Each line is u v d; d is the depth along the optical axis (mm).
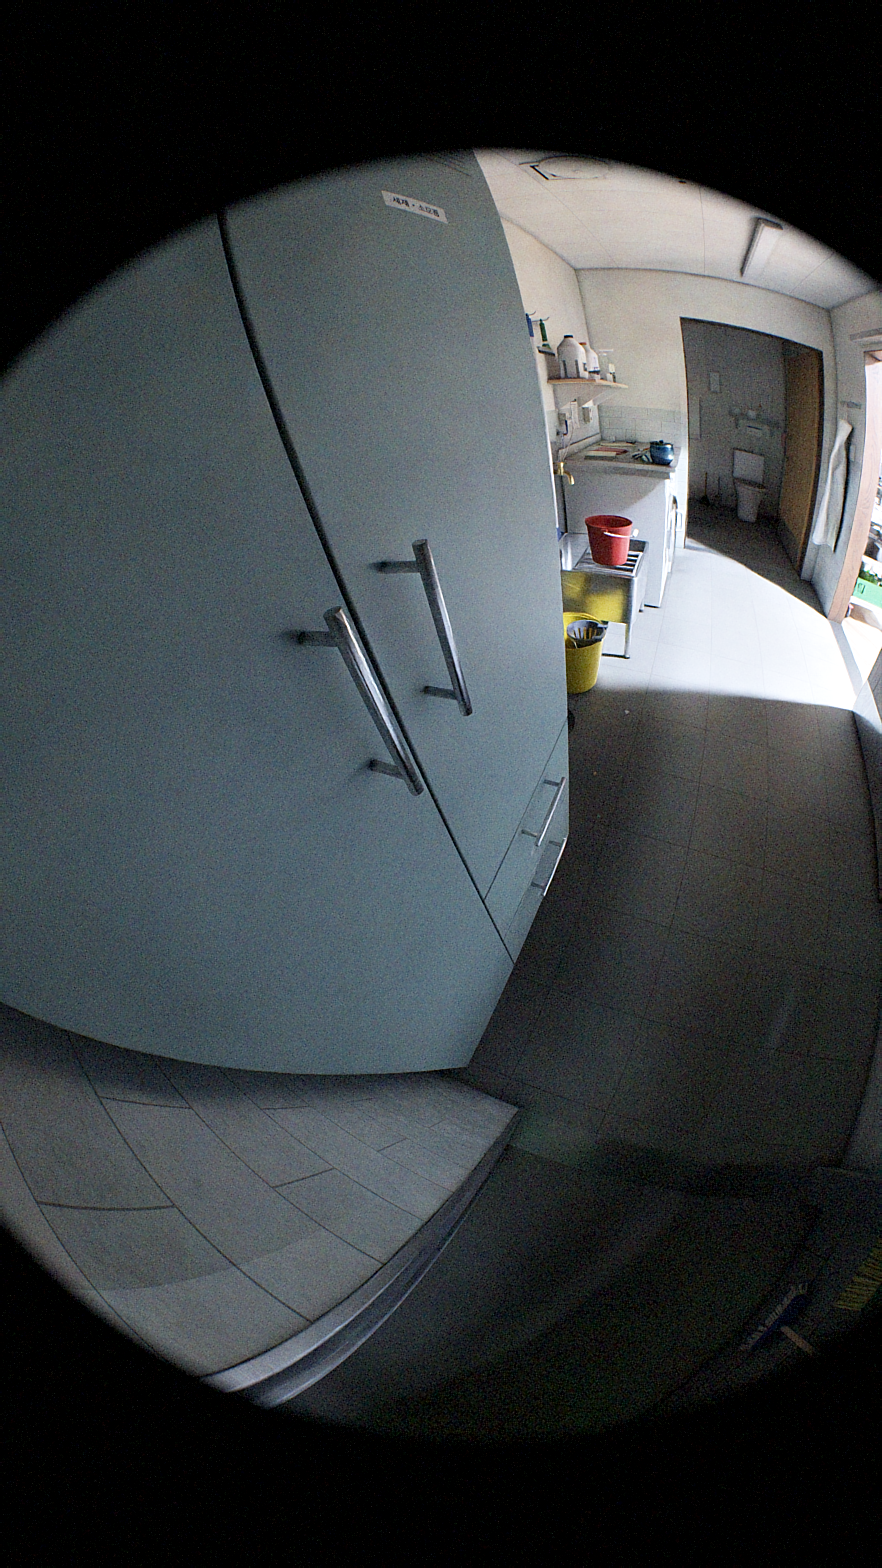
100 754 128
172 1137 152
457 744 461
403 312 149
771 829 1280
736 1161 690
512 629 515
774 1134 701
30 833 96
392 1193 248
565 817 1209
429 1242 186
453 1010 709
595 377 1366
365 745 316
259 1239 106
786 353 1350
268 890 253
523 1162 837
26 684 83
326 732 272
